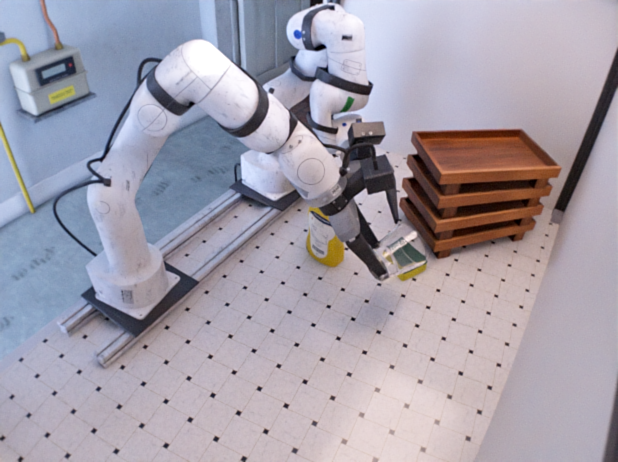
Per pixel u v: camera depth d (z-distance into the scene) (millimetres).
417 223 1095
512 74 1105
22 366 809
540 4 977
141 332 848
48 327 888
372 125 884
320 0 6071
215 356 852
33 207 2332
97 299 901
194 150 2867
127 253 816
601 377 270
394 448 722
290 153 693
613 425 137
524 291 997
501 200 1003
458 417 765
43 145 2303
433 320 932
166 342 872
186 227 1092
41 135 2270
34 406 748
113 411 754
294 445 724
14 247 2135
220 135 3022
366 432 744
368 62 1321
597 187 689
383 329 912
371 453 715
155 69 620
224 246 1044
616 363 252
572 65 1009
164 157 2797
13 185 2243
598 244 486
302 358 855
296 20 891
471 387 811
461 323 926
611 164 623
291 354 862
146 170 842
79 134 2464
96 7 2221
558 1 950
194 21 2802
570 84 1035
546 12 979
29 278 1981
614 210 467
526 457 367
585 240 599
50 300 1888
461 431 744
